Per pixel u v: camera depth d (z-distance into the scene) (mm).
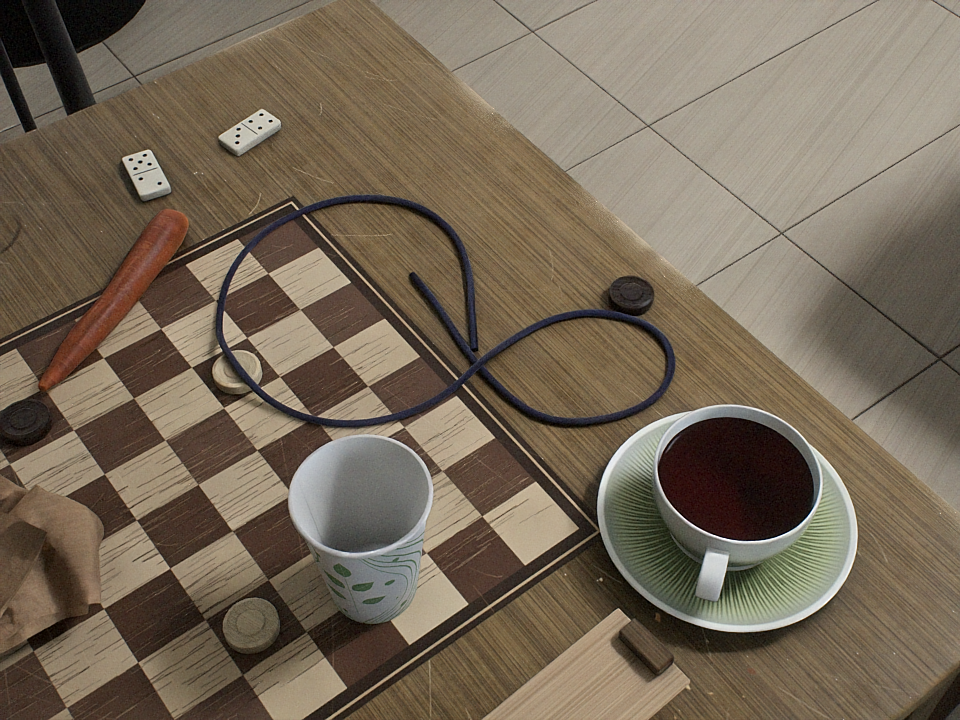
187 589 796
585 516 828
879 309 1898
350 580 722
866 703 754
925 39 2278
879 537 821
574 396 887
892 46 2267
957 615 788
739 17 2317
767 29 2296
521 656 769
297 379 895
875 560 811
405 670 763
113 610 787
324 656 769
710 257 1961
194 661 767
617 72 2225
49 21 1312
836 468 852
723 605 778
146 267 931
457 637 776
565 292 946
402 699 753
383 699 753
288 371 899
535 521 826
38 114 2149
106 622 783
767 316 1890
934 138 2124
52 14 1311
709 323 928
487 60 2244
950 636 780
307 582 799
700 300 942
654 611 788
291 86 1085
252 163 1028
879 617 787
